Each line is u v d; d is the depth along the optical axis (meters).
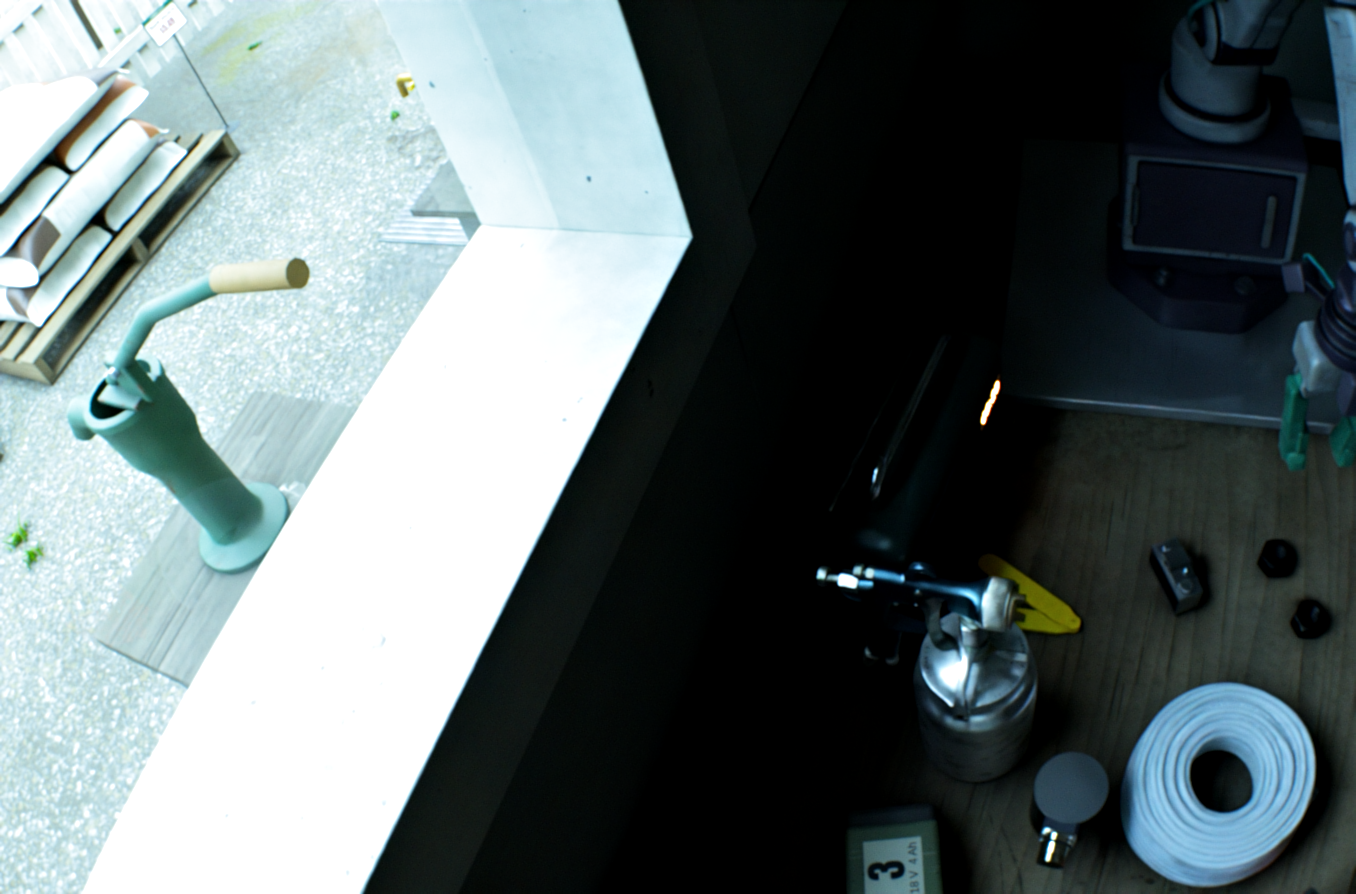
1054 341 1.064
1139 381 1.002
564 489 0.590
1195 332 1.019
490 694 0.548
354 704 0.533
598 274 0.698
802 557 1.005
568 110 0.645
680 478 0.769
